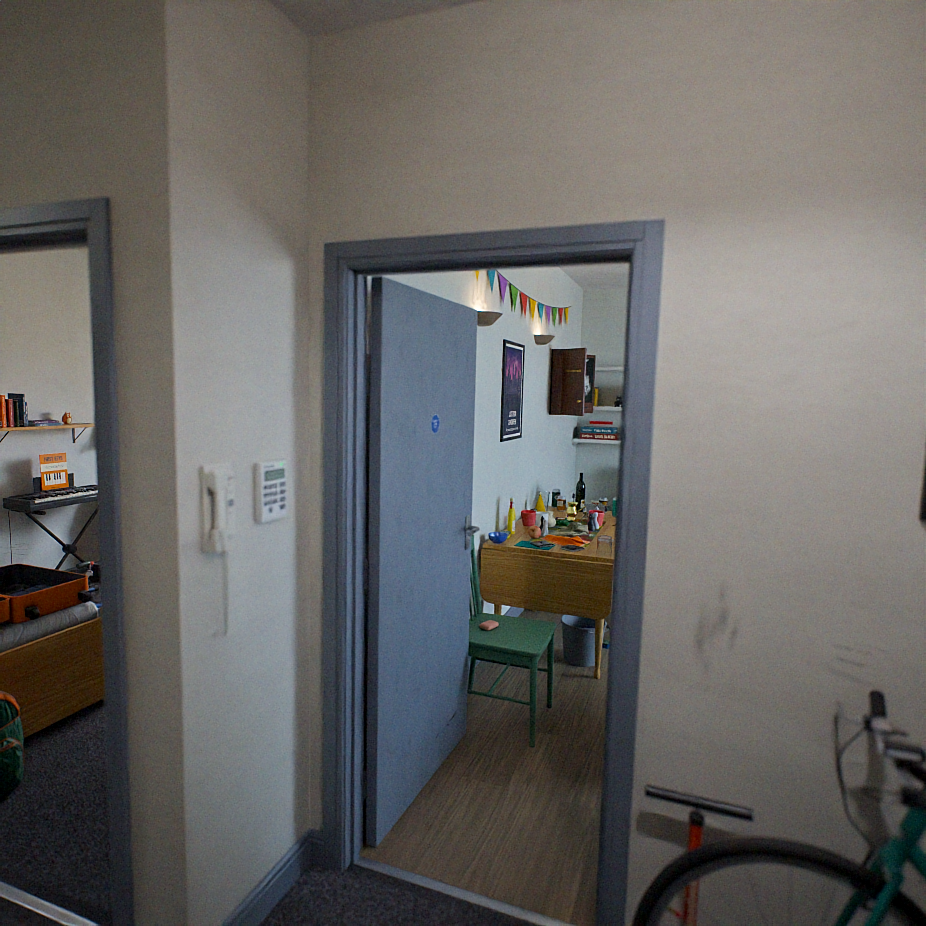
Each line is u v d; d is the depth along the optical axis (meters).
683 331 1.592
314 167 1.926
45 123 1.565
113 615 1.612
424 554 2.437
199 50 1.503
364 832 2.315
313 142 1.919
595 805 2.500
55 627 2.935
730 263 1.539
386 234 1.860
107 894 2.007
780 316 1.511
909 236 1.405
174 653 1.573
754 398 1.548
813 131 1.453
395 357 2.125
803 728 1.576
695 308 1.577
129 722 1.653
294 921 1.924
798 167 1.470
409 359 2.219
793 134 1.467
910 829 1.247
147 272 1.492
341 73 1.865
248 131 1.676
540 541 3.709
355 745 2.119
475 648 2.967
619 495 1.724
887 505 1.468
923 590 1.457
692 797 1.621
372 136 1.848
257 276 1.744
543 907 1.996
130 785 1.673
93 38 1.486
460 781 2.633
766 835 1.631
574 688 3.493
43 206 1.569
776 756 1.605
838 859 1.303
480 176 1.743
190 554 1.574
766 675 1.596
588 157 1.636
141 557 1.583
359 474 2.033
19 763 2.461
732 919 1.682
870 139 1.415
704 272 1.562
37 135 1.579
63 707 2.969
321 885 2.065
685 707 1.675
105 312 1.527
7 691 2.718
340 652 2.041
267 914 1.943
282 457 1.899
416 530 2.359
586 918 1.959
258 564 1.824
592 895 2.049
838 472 1.497
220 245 1.606
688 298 1.581
